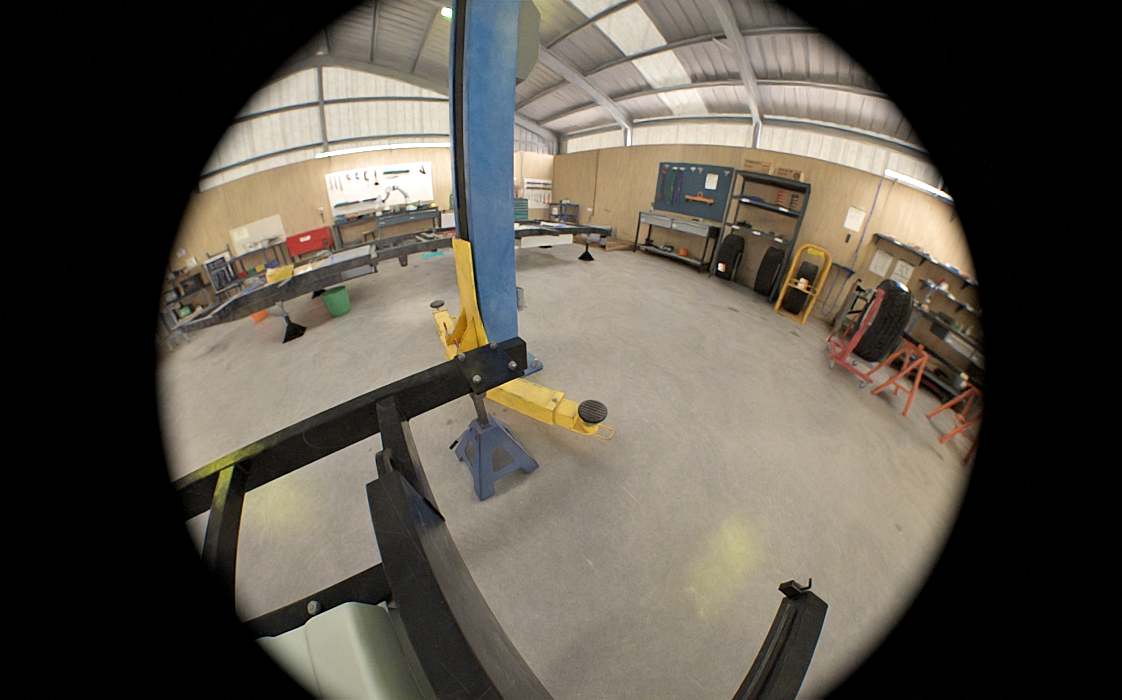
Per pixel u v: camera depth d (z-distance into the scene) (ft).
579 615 1.655
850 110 4.139
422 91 10.707
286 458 1.133
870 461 2.774
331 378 3.895
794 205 8.485
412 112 11.342
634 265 12.406
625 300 7.861
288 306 7.183
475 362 1.957
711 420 3.755
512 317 4.008
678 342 5.833
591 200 18.904
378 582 0.680
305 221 10.252
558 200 21.900
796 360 5.672
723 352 5.627
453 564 0.841
